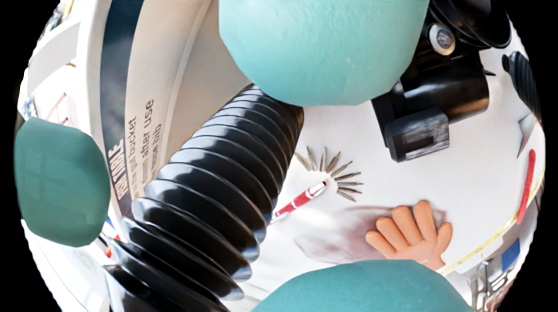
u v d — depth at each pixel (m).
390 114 0.093
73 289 0.926
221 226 0.054
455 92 0.076
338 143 0.179
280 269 0.369
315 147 0.187
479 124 0.122
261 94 0.108
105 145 0.108
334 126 0.170
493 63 0.084
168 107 0.182
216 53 0.156
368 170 0.187
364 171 0.189
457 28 0.057
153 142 0.191
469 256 0.232
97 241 1.861
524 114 0.081
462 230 0.200
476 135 0.129
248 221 0.064
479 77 0.065
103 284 1.377
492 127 0.116
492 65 0.086
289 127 0.099
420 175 0.173
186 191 0.052
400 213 0.194
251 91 0.109
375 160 0.178
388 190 0.194
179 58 0.146
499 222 0.169
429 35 0.072
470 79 0.069
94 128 0.089
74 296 0.856
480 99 0.069
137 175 0.188
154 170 0.233
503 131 0.110
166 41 0.113
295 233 0.276
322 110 0.165
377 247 0.236
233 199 0.060
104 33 0.057
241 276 0.057
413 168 0.171
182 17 0.110
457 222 0.194
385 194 0.198
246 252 0.061
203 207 0.052
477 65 0.065
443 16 0.057
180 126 0.214
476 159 0.141
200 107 0.193
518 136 0.099
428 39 0.073
